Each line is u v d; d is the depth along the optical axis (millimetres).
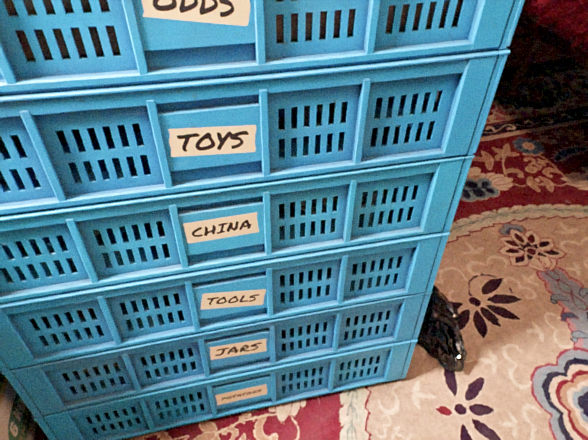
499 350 984
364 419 878
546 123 1593
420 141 559
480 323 1029
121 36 413
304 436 856
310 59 456
